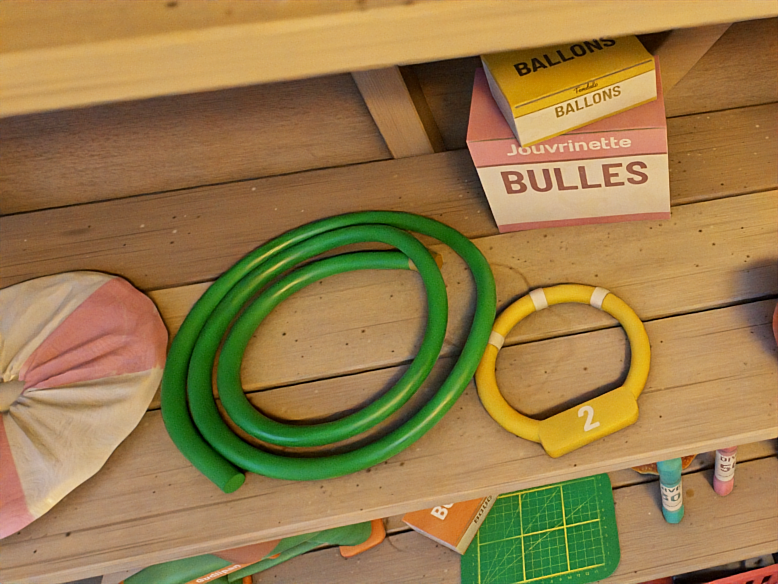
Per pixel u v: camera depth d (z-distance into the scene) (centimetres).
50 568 43.8
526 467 47.4
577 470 47.5
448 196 62.0
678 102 73.3
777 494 83.7
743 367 51.8
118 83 18.4
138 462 47.8
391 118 61.7
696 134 66.5
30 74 17.7
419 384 50.0
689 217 60.4
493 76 49.1
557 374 51.6
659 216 59.9
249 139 66.0
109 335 51.9
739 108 75.9
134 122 62.1
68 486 45.8
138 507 46.0
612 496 83.3
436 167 64.2
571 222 59.4
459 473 47.2
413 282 56.6
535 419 49.5
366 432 49.0
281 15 18.3
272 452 48.2
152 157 65.4
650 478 85.1
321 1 18.6
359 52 19.1
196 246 58.9
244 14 18.3
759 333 53.5
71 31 17.9
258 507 46.0
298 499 46.3
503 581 77.8
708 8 20.2
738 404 50.1
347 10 18.4
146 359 51.0
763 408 49.9
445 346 53.0
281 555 77.2
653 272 57.0
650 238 59.0
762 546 80.2
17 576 43.6
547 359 52.3
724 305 55.7
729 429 49.0
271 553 71.5
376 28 18.6
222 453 46.9
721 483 80.0
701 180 63.0
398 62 19.6
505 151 52.0
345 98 64.6
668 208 59.1
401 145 64.3
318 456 48.0
